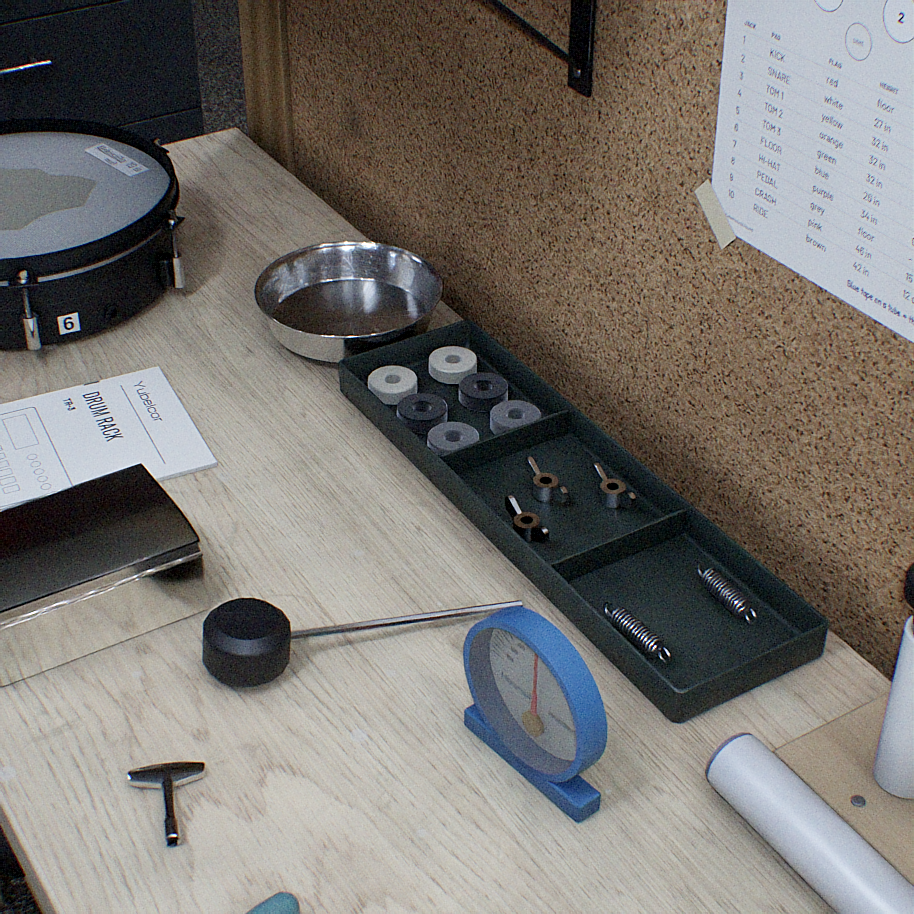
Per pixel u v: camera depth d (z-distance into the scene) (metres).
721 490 1.131
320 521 1.125
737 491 1.115
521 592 1.067
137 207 1.333
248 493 1.150
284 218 1.480
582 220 1.176
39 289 1.265
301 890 0.871
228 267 1.407
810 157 0.944
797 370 1.017
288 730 0.966
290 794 0.925
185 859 0.887
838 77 0.904
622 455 1.150
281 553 1.097
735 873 0.882
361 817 0.912
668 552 1.096
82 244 1.282
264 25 1.529
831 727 0.945
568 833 0.904
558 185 1.189
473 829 0.906
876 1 0.862
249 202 1.504
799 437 1.037
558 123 1.163
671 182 1.069
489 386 1.239
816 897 0.869
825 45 0.905
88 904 0.863
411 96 1.339
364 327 1.307
